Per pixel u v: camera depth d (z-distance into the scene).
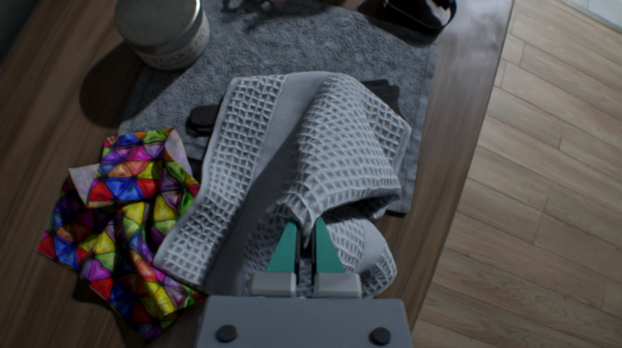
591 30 1.367
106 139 0.311
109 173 0.284
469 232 1.192
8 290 0.288
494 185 1.225
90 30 0.333
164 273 0.277
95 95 0.322
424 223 0.321
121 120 0.320
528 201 1.223
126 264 0.294
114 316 0.292
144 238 0.290
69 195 0.304
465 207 1.206
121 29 0.275
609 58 1.350
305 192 0.179
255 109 0.313
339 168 0.200
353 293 0.131
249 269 0.245
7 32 0.333
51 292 0.291
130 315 0.291
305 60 0.335
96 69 0.327
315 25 0.342
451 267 1.170
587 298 1.178
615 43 1.365
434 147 0.333
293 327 0.112
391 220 0.320
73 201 0.304
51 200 0.304
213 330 0.110
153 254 0.292
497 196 1.219
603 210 1.236
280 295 0.131
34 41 0.328
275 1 0.331
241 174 0.311
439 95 0.342
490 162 1.237
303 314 0.116
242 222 0.306
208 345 0.105
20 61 0.324
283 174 0.294
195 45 0.306
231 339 0.106
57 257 0.295
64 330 0.286
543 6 1.367
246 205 0.307
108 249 0.286
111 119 0.320
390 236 0.317
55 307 0.289
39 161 0.309
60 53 0.327
